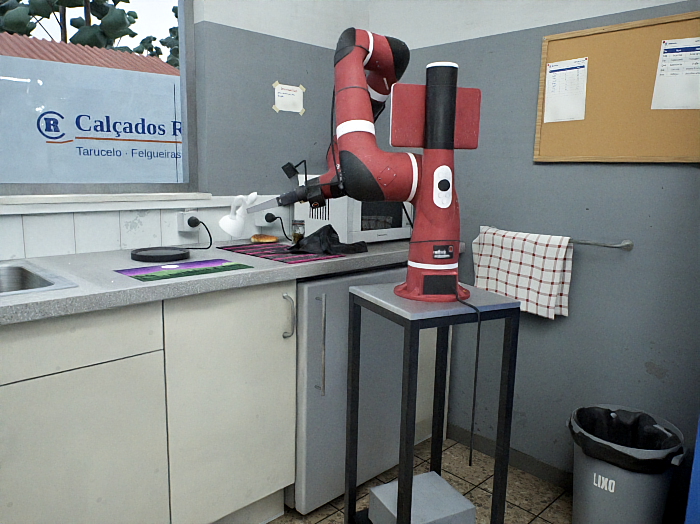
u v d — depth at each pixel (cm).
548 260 199.9
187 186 215.5
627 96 181.5
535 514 196.1
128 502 144.4
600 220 193.0
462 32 225.0
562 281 201.2
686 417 179.7
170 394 148.7
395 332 206.6
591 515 172.2
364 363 196.6
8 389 120.8
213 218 216.2
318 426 184.6
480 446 238.1
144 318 140.6
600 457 165.0
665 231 178.5
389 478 216.9
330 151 188.6
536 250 203.0
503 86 214.4
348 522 168.9
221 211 218.3
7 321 115.3
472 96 147.2
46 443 128.0
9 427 122.0
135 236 195.3
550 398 213.5
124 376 139.0
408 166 146.2
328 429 188.2
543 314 203.4
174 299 145.7
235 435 165.9
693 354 176.3
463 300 144.6
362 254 193.6
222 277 150.5
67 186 185.0
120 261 169.4
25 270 154.6
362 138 146.0
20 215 169.2
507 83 213.0
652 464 159.0
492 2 214.1
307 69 239.1
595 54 187.4
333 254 189.6
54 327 125.7
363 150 145.0
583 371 203.0
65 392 129.4
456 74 140.1
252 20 217.0
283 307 172.1
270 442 176.0
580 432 171.3
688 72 168.3
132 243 194.9
